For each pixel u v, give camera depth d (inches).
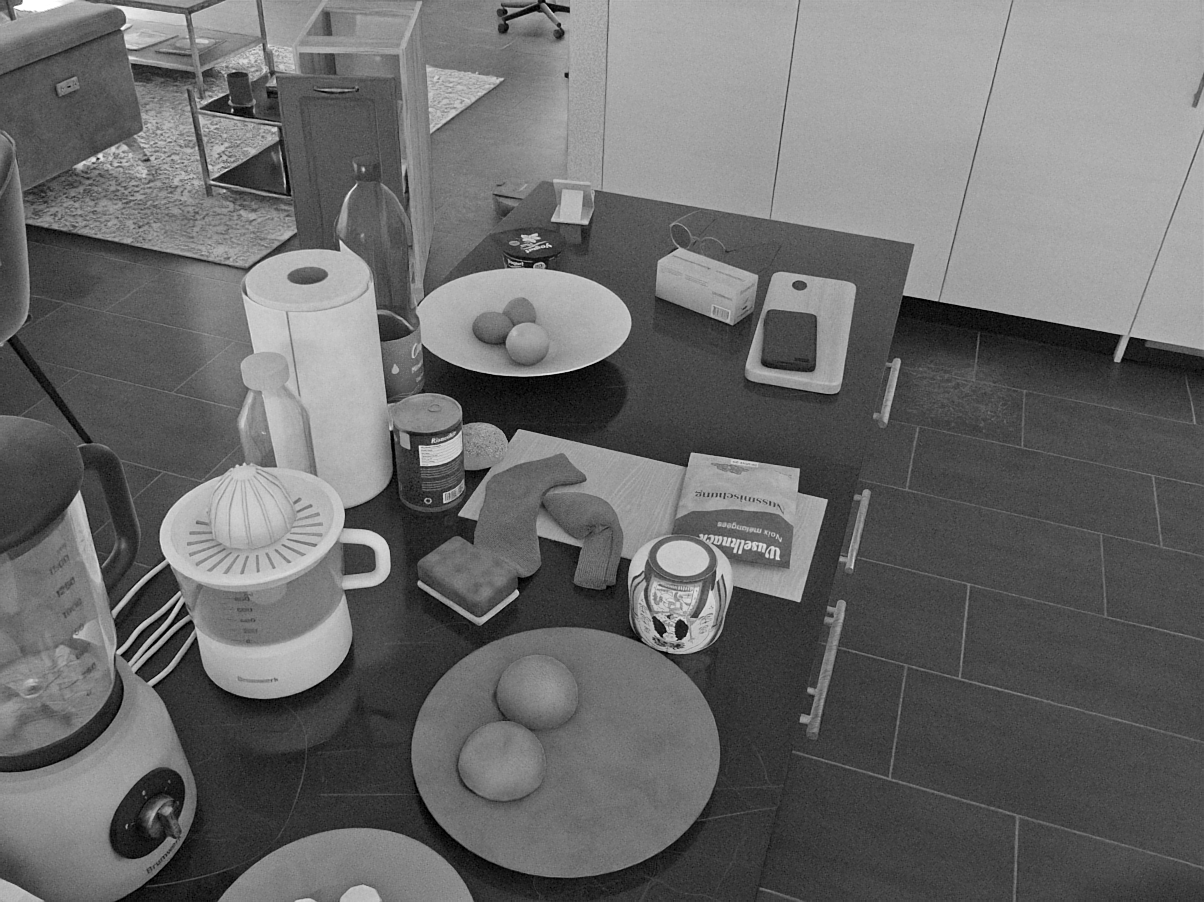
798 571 45.60
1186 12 107.57
